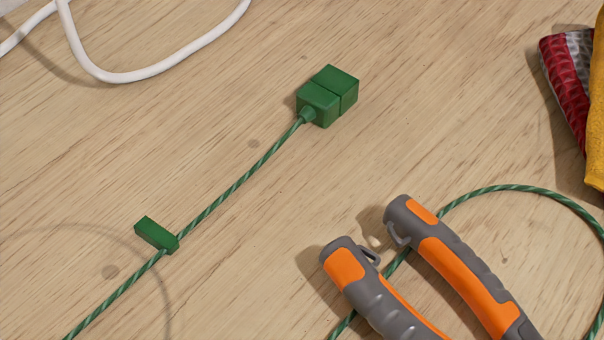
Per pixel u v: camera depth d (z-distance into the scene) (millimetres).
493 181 479
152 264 429
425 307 422
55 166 476
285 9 577
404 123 507
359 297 396
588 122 473
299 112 496
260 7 577
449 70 540
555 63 520
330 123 501
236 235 448
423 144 496
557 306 425
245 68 536
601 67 488
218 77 529
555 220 461
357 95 514
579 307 425
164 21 564
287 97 519
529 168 486
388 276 429
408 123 507
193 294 423
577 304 426
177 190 467
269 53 546
